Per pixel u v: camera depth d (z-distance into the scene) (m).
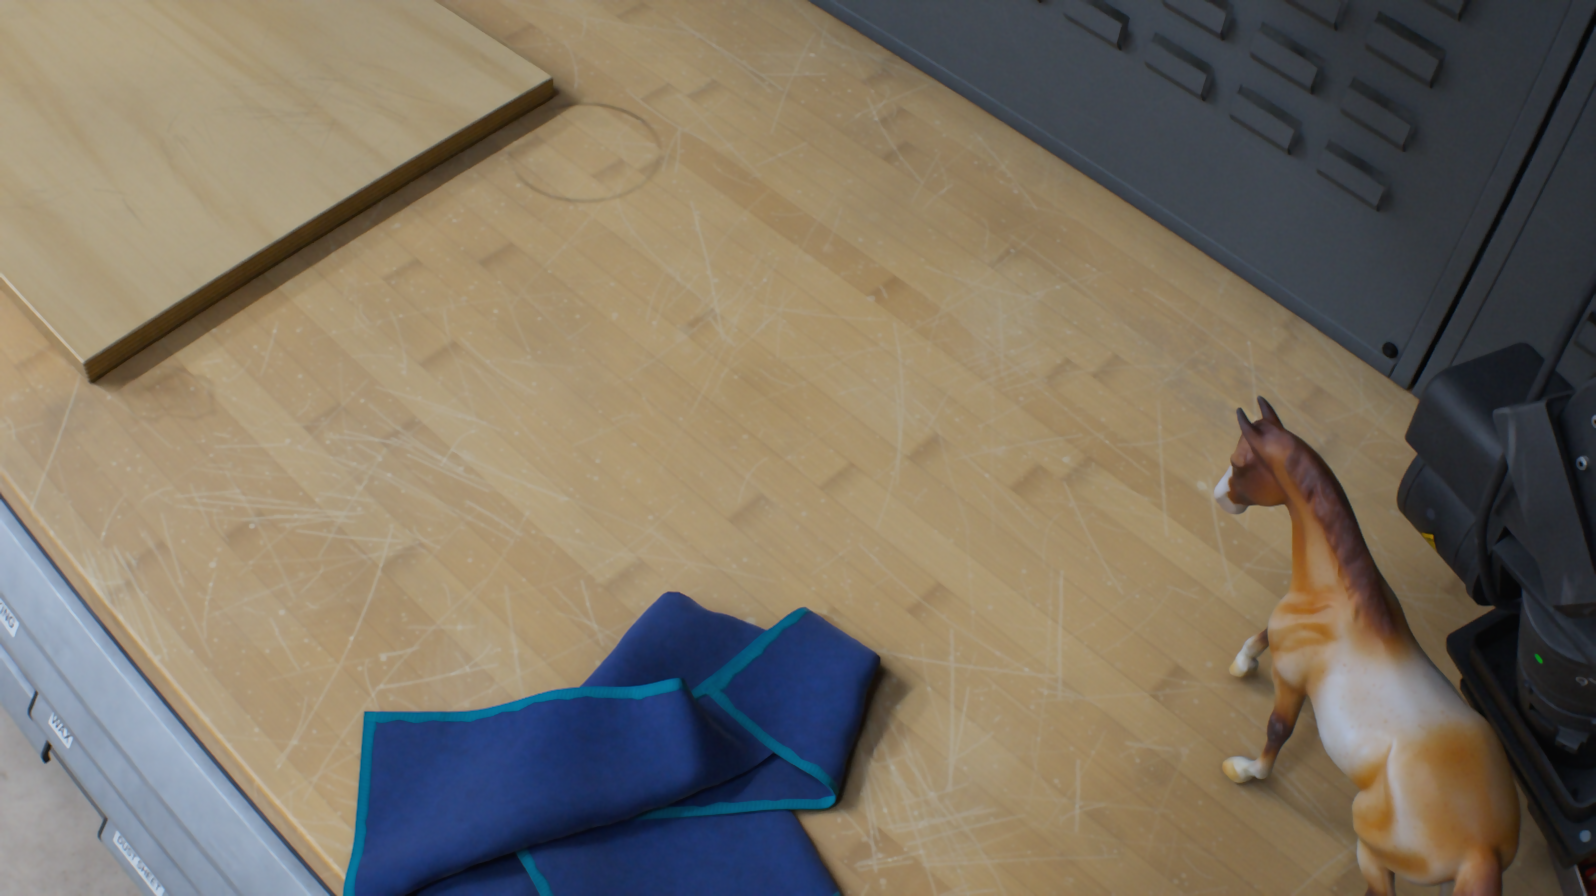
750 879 0.595
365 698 0.631
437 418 0.727
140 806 0.898
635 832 0.604
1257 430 0.565
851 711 0.637
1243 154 0.791
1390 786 0.512
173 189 0.788
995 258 0.828
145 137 0.812
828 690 0.642
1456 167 0.704
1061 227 0.848
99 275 0.745
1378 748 0.524
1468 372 0.534
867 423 0.748
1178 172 0.828
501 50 0.880
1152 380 0.783
